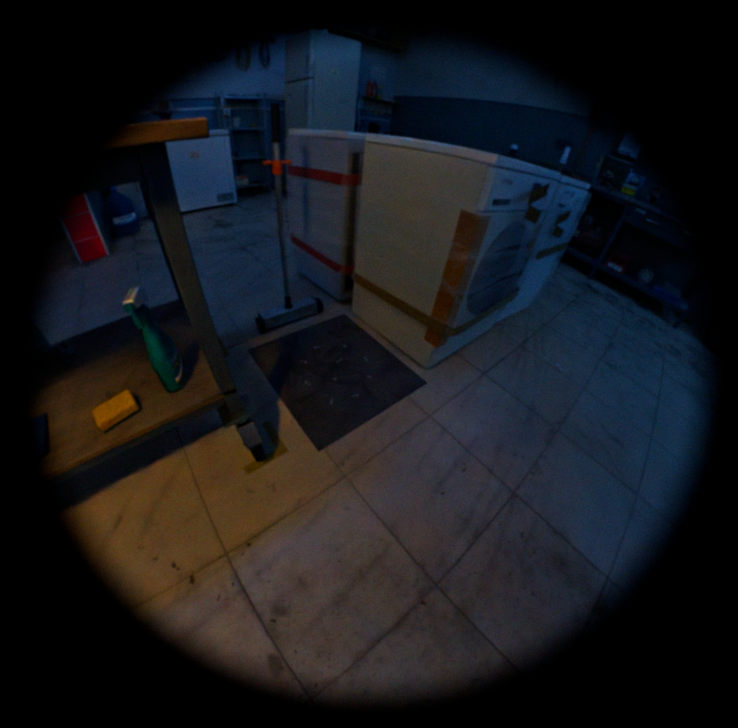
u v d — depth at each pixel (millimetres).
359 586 616
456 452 934
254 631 511
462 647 523
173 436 849
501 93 2714
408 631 547
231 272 1716
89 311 1291
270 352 1193
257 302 1480
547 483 867
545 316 1735
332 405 1022
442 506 791
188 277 441
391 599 599
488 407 1099
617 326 1806
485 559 683
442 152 720
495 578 646
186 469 776
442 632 548
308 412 987
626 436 1044
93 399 576
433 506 789
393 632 544
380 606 586
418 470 872
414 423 1008
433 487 834
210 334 538
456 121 3321
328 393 1062
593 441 1013
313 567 637
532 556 690
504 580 642
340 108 2604
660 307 2317
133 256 1835
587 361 1420
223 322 1324
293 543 675
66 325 1185
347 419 984
